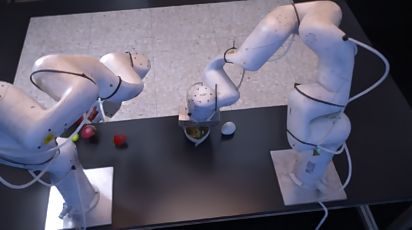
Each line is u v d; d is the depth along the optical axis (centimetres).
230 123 135.5
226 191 123.6
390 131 137.5
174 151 133.7
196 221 119.0
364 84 152.2
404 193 122.1
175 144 135.6
